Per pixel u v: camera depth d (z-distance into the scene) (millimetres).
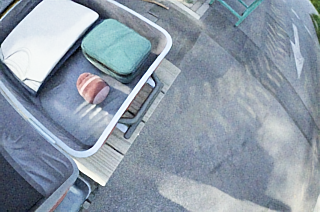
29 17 307
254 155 1024
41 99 326
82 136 338
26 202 147
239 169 965
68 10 348
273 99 1216
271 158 1070
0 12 256
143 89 439
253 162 1010
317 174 1305
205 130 958
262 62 1284
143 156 830
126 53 327
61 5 344
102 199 720
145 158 830
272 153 1083
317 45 2364
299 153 1210
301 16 2477
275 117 1176
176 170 857
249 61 1224
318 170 1326
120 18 381
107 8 366
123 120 306
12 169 175
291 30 1817
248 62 1216
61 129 323
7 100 218
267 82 1239
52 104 333
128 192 764
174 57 1016
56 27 329
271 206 981
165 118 908
